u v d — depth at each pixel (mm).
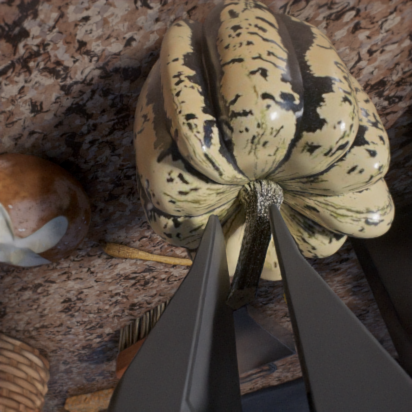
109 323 456
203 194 138
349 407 74
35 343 481
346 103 120
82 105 251
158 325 104
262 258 131
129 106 254
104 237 346
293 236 164
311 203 150
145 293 415
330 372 81
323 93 122
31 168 252
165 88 135
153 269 385
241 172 140
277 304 448
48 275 381
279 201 149
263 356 504
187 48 145
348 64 241
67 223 264
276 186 151
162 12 213
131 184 302
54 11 210
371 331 512
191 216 150
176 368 92
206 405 96
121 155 282
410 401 72
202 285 111
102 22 215
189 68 136
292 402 669
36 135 265
